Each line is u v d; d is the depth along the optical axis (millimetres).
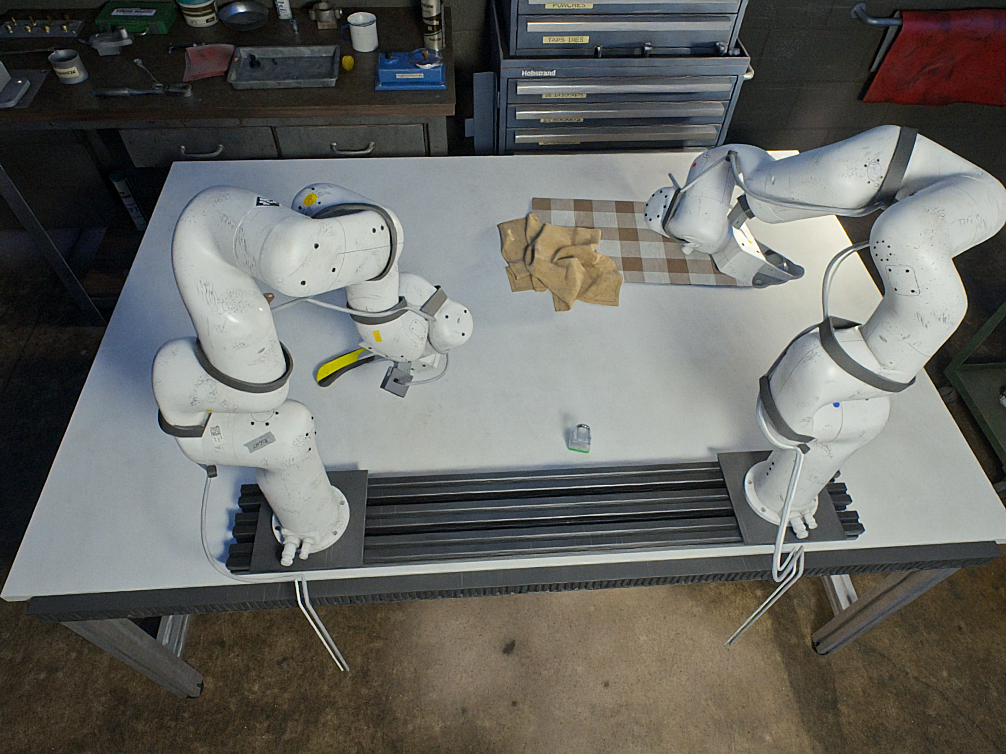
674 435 1299
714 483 1203
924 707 1737
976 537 1184
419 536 1113
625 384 1373
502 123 2007
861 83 2542
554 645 1808
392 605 1862
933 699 1750
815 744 1677
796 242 1663
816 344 838
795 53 2428
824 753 1666
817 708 1729
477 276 1557
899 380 835
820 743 1679
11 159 2525
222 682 1728
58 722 1661
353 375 1368
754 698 1739
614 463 1257
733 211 1140
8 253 2687
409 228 1655
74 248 2716
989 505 1224
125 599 1079
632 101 1984
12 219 2736
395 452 1258
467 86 2435
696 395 1361
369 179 1772
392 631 1819
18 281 2593
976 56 2364
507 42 1948
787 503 926
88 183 2631
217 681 1729
